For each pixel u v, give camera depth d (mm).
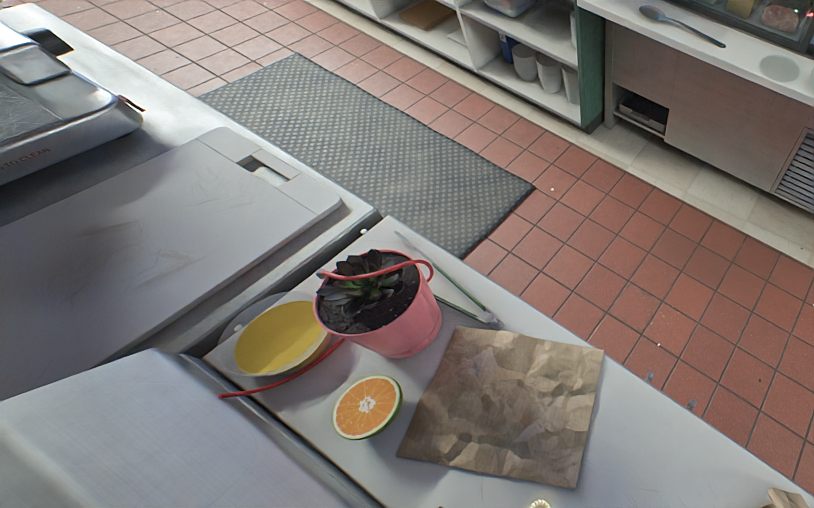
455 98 2251
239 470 502
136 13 2386
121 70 928
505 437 596
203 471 493
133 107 877
